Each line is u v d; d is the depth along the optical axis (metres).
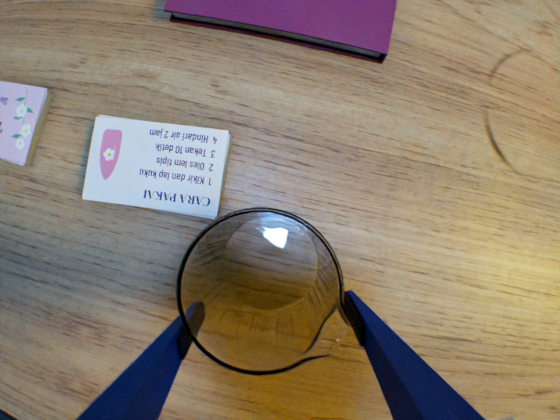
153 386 0.089
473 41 0.210
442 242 0.203
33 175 0.204
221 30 0.209
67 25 0.209
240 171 0.205
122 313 0.200
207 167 0.195
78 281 0.201
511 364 0.199
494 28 0.211
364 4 0.196
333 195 0.204
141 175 0.195
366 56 0.207
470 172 0.206
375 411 0.198
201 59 0.208
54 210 0.203
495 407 0.198
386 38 0.195
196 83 0.208
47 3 0.210
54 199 0.203
